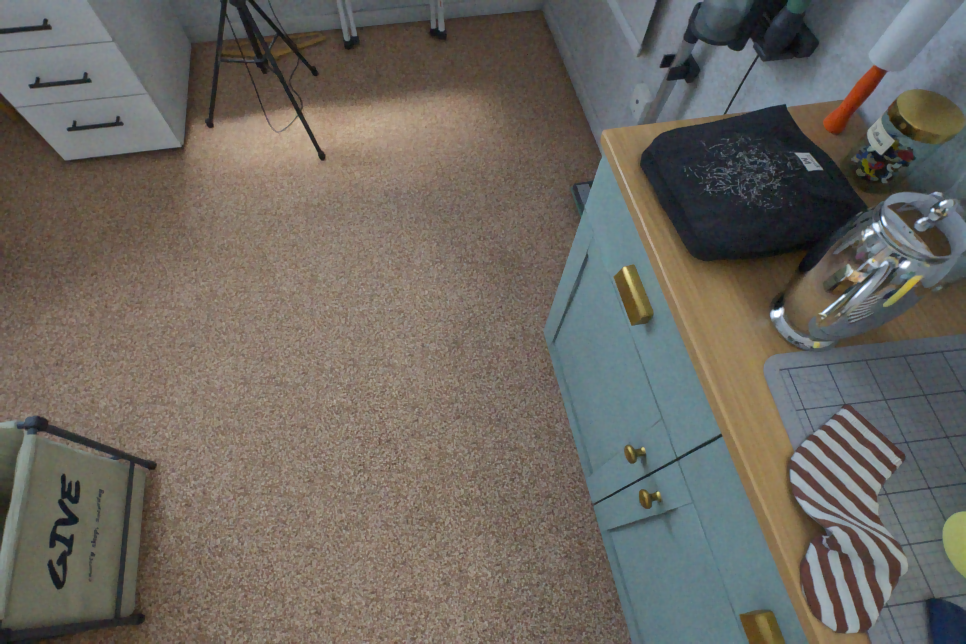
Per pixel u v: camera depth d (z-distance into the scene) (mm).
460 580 1235
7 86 1489
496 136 1900
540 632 1191
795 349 633
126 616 1163
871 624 492
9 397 1403
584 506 1320
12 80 1477
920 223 475
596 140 1894
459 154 1854
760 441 580
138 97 1598
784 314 630
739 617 652
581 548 1275
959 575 521
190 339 1496
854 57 835
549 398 1448
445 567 1247
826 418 592
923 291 498
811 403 599
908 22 649
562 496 1330
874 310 523
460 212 1736
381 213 1724
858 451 567
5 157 1783
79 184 1740
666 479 799
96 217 1681
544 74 2062
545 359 1502
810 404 599
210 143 1841
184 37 1984
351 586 1222
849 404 600
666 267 682
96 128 1663
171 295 1559
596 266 947
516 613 1207
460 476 1344
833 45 869
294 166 1805
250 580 1221
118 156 1801
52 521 984
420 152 1853
